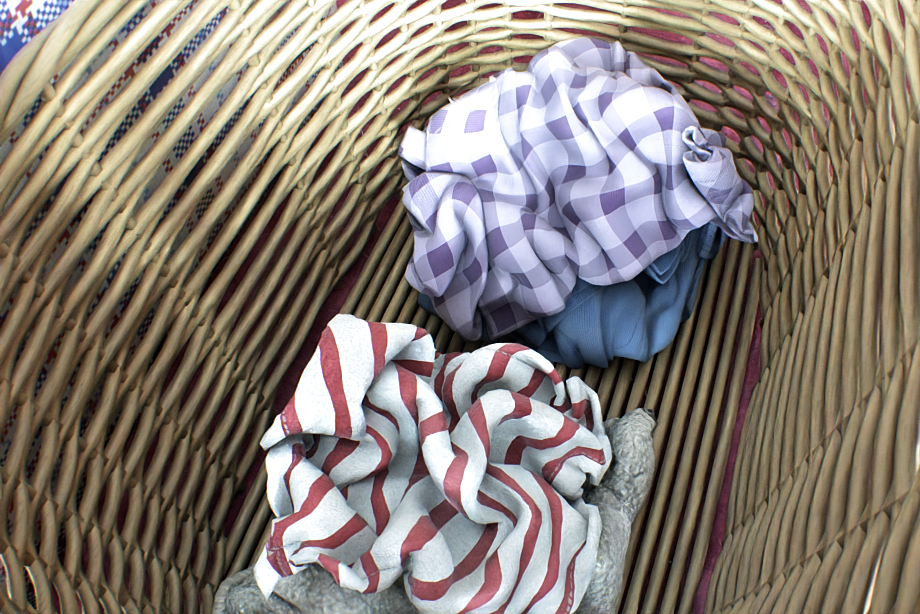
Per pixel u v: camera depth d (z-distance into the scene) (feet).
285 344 1.528
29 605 0.703
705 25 1.524
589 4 1.578
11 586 0.687
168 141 1.015
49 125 0.818
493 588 0.923
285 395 1.465
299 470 0.953
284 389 1.472
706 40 1.537
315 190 1.416
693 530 1.305
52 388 0.855
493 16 1.591
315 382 0.980
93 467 0.937
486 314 1.332
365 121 1.528
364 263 1.639
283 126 1.286
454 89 1.685
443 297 1.296
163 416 1.104
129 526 1.000
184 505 1.150
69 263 0.874
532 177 1.298
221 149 1.138
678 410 1.425
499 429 1.087
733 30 1.489
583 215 1.221
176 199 1.378
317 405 0.976
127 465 1.017
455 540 1.009
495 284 1.273
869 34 1.158
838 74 1.258
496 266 1.267
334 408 0.988
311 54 1.308
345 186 1.497
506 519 1.016
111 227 0.953
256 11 1.137
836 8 1.252
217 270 1.628
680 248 1.410
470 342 1.500
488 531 1.013
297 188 1.380
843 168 1.199
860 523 0.699
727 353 1.489
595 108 1.251
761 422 1.270
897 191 0.926
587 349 1.382
